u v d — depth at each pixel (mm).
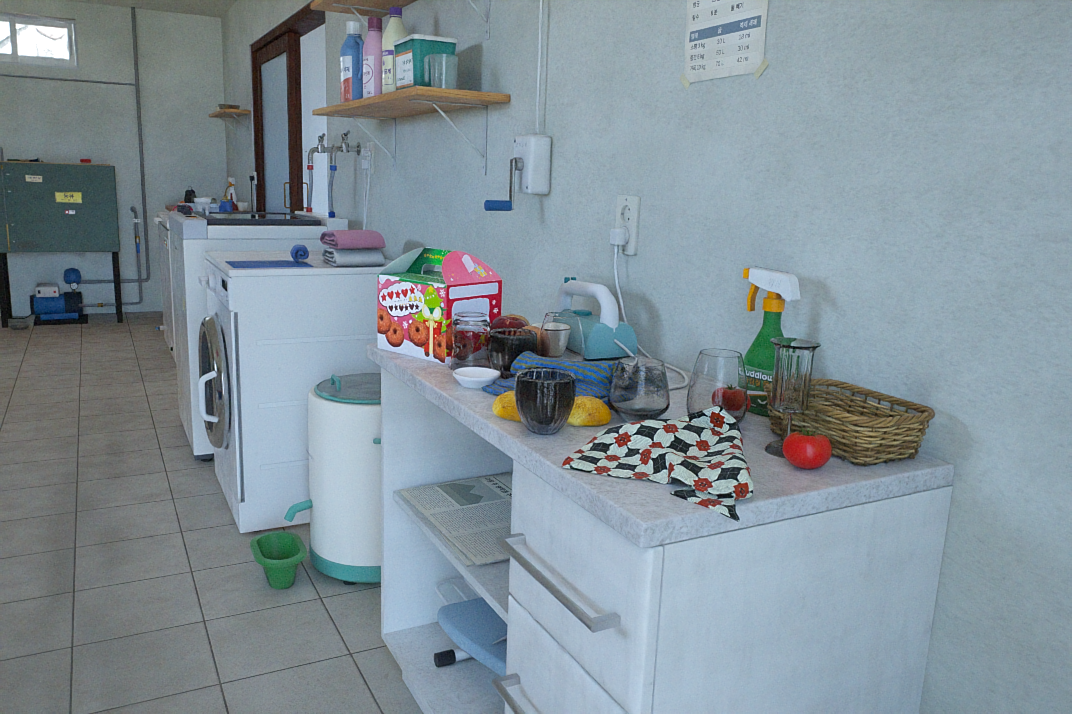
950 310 1097
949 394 1107
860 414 1207
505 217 2257
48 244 5807
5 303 5770
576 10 1869
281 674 1943
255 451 2615
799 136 1310
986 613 1079
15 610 2175
